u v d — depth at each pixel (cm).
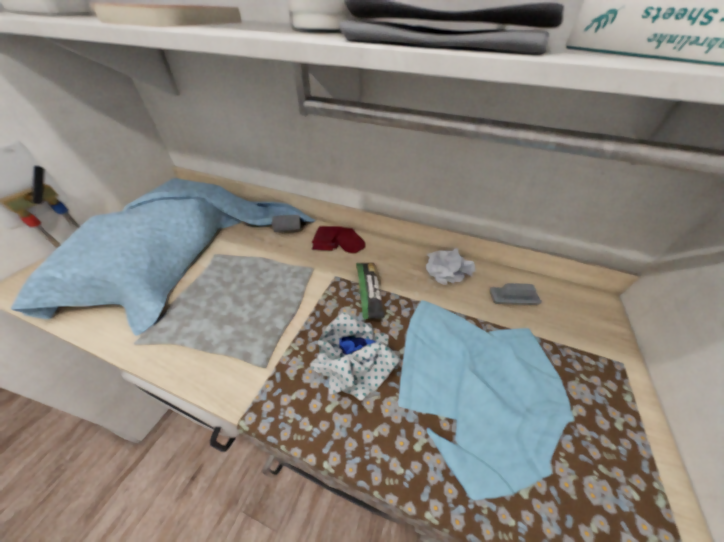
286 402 49.3
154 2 64.2
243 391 50.6
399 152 67.4
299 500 109.8
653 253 62.1
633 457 44.7
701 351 47.0
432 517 38.6
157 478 113.5
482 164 62.3
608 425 48.0
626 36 30.7
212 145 88.0
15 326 73.2
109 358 54.4
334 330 55.0
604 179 55.8
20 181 66.4
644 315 61.0
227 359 55.0
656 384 53.4
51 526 102.5
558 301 68.3
